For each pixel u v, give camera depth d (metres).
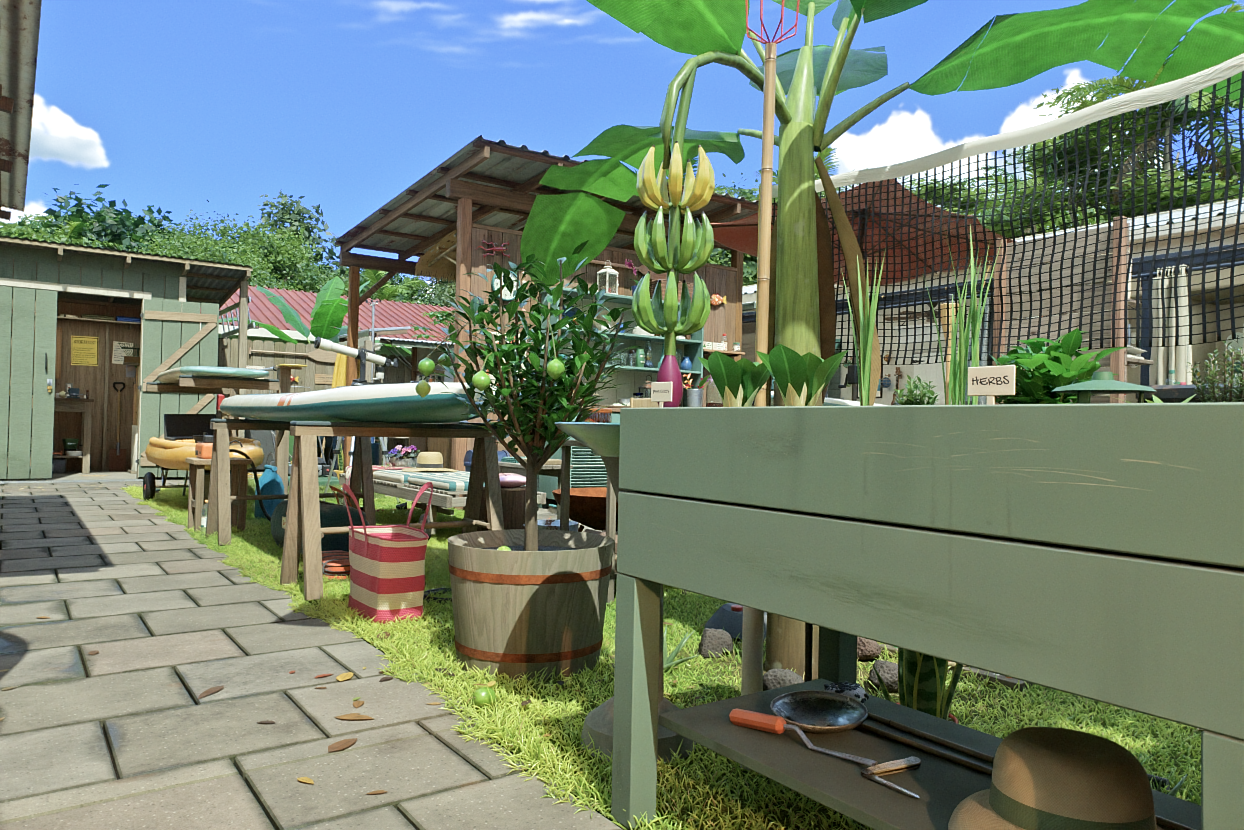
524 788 1.677
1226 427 0.788
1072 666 0.894
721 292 8.570
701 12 2.365
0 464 8.871
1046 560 0.918
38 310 9.050
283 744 1.884
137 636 2.785
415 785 1.684
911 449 1.058
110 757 1.846
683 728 1.523
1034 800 1.043
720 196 7.850
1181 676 0.813
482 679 2.386
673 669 2.524
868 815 1.196
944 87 2.643
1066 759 1.043
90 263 9.322
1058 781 1.032
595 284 2.580
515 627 2.363
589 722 1.896
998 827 1.072
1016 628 0.944
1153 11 2.379
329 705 2.142
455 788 1.680
